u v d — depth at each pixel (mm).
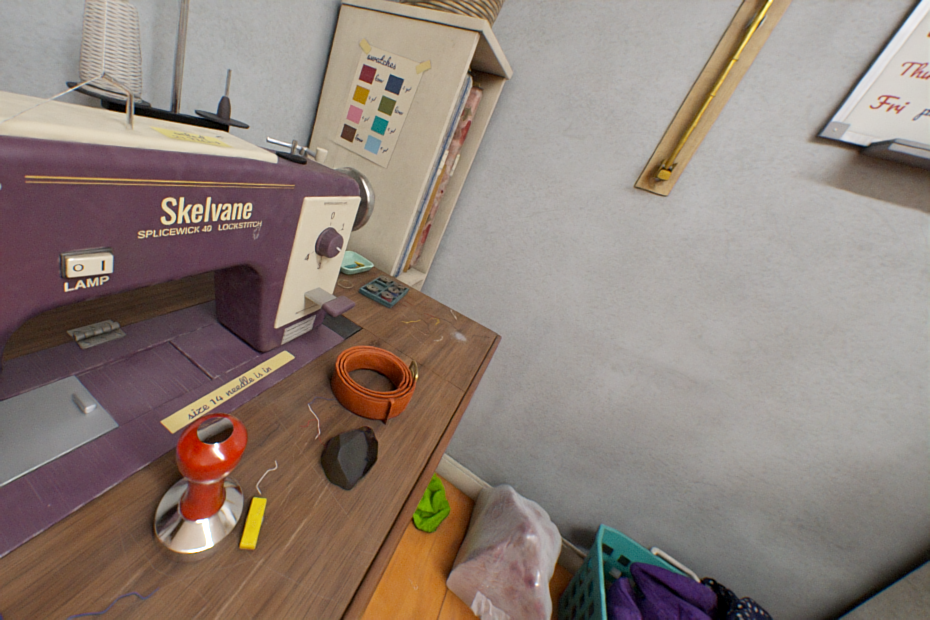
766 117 701
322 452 336
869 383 702
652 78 774
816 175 684
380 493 318
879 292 673
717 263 780
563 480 1041
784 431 778
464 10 704
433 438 397
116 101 400
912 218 637
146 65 521
